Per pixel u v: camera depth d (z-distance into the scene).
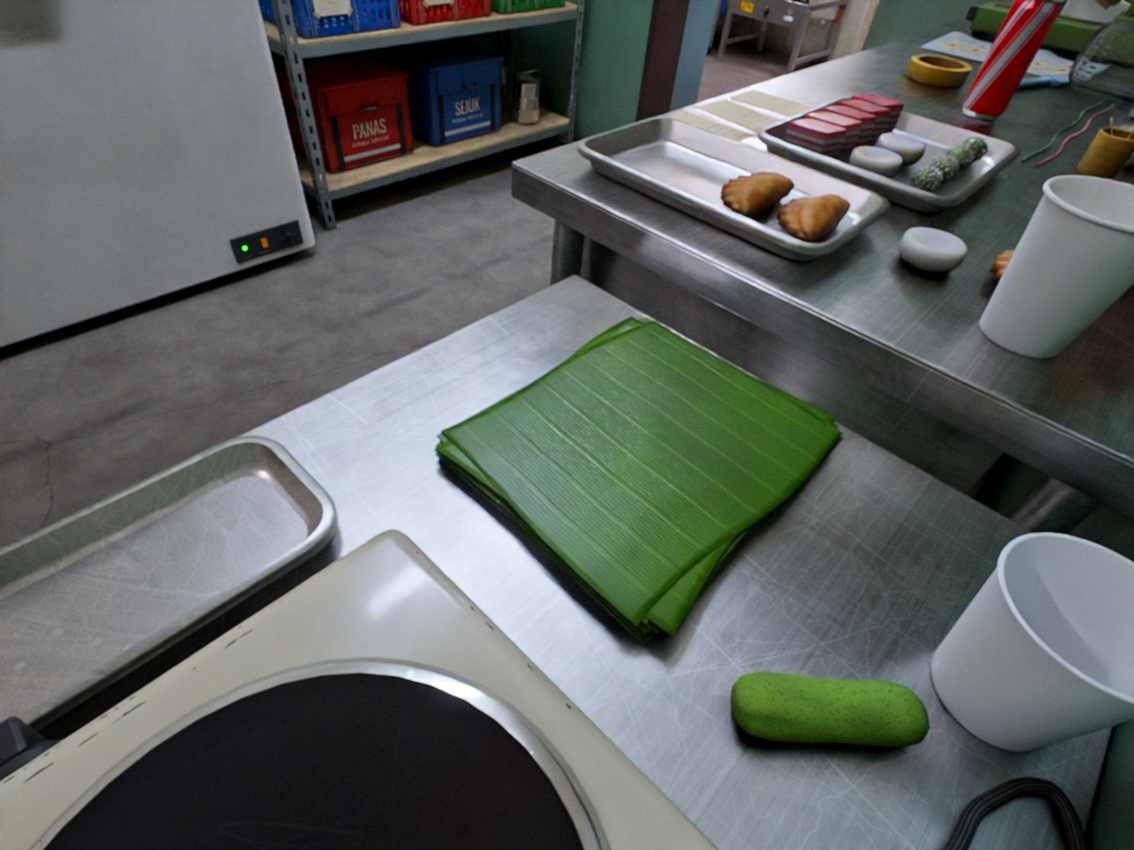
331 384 1.641
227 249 1.854
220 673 0.248
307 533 0.368
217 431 1.489
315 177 2.087
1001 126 0.895
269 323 1.806
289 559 0.334
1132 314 0.537
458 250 2.196
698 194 0.644
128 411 1.512
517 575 0.361
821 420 0.457
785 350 0.640
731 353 0.690
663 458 0.416
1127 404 0.444
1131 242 0.399
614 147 0.696
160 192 1.648
